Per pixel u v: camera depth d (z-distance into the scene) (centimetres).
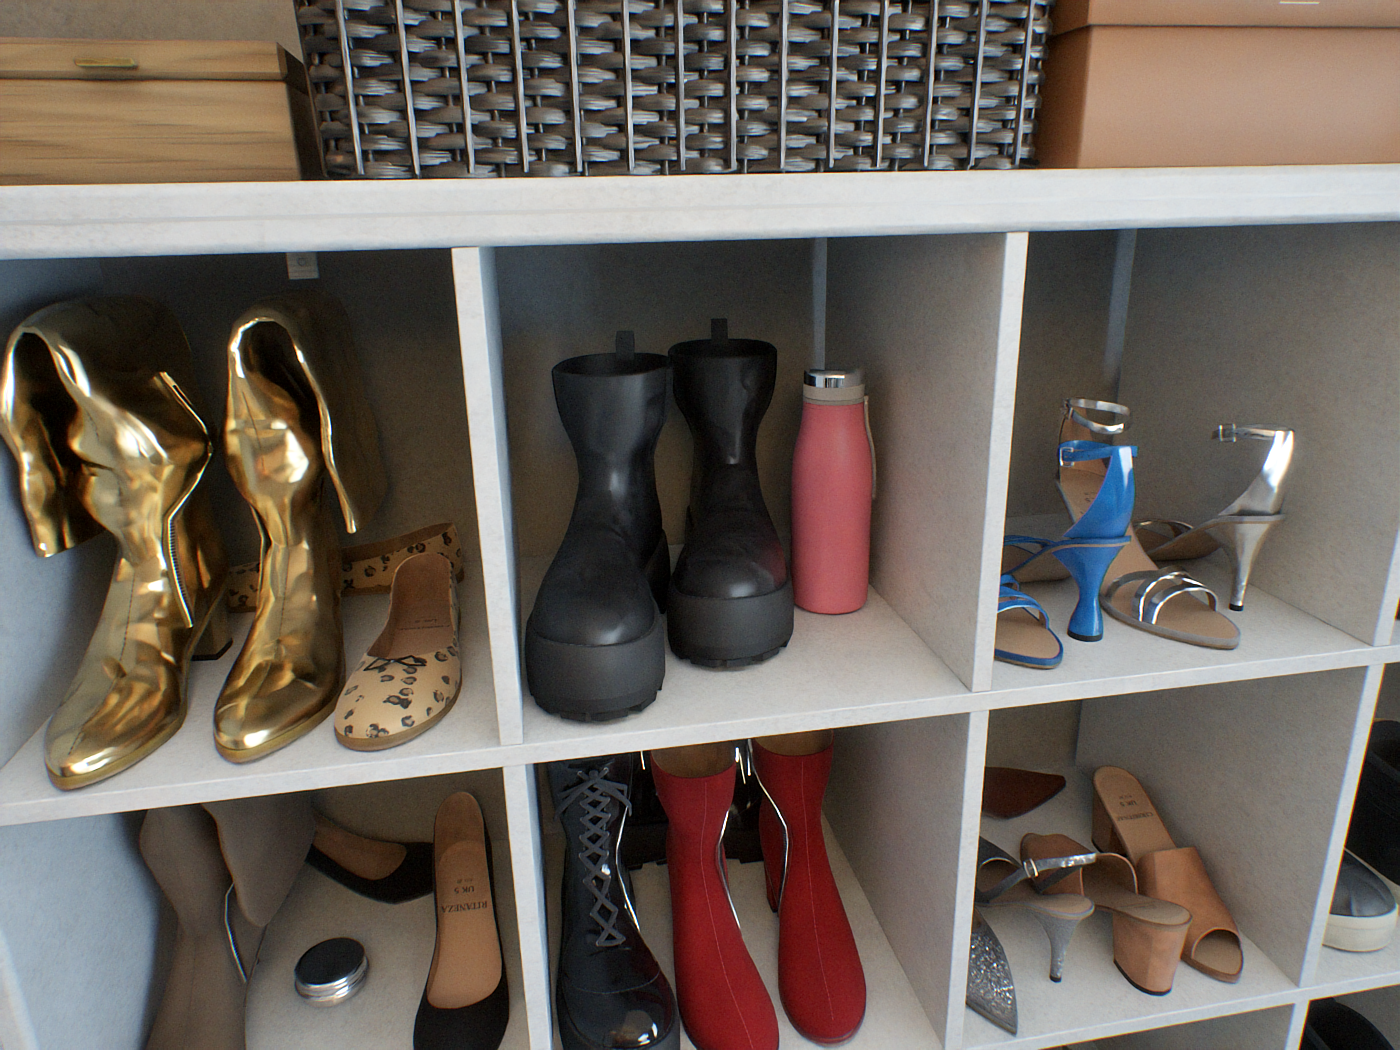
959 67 60.9
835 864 107.4
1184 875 97.3
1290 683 87.4
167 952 89.8
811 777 91.7
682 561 79.5
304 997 89.1
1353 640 79.7
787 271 101.5
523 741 67.2
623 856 94.6
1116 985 90.2
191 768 64.8
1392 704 117.7
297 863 89.7
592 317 99.3
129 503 70.9
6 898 64.8
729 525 81.3
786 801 92.5
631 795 105.1
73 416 68.2
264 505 73.3
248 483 72.6
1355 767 82.1
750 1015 83.7
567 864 94.3
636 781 104.9
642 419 78.8
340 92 55.1
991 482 67.4
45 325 64.4
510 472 87.9
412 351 97.0
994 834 111.9
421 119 56.6
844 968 88.5
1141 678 74.9
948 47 60.7
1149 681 75.1
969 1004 87.8
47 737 64.7
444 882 94.3
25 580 70.2
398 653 79.3
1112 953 94.0
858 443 82.3
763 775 93.1
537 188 55.7
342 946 93.1
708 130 59.6
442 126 56.9
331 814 111.0
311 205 53.8
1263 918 93.1
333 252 92.9
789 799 92.3
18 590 69.2
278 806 87.4
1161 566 96.4
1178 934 86.1
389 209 54.6
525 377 99.9
